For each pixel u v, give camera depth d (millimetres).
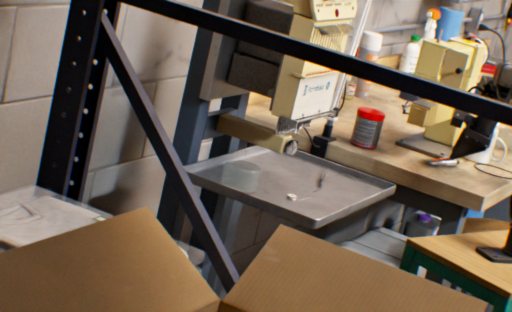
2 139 2561
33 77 2588
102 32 2392
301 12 2697
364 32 3934
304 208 2748
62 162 2443
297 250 1936
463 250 2862
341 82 3285
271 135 2883
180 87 3170
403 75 2132
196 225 2355
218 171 2875
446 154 3423
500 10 5633
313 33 2698
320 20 2698
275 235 1961
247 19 2827
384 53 4447
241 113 3046
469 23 5210
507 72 3114
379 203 4951
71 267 1669
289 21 2781
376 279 1885
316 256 1925
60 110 2428
